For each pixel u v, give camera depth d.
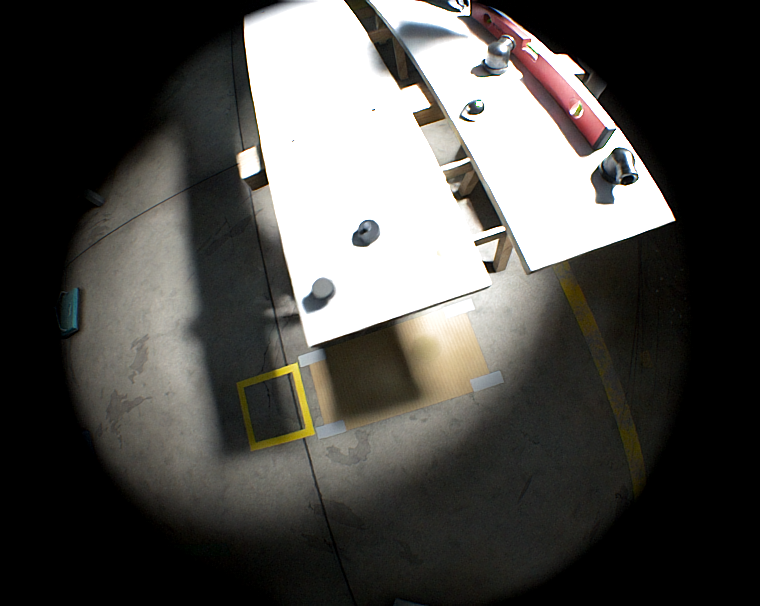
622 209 0.383
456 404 1.054
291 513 1.060
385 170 0.456
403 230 0.429
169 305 1.348
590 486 0.914
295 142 0.499
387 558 0.973
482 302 1.115
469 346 1.088
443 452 1.026
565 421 0.979
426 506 0.995
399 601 0.914
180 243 1.416
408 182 0.445
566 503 0.917
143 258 1.444
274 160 0.497
